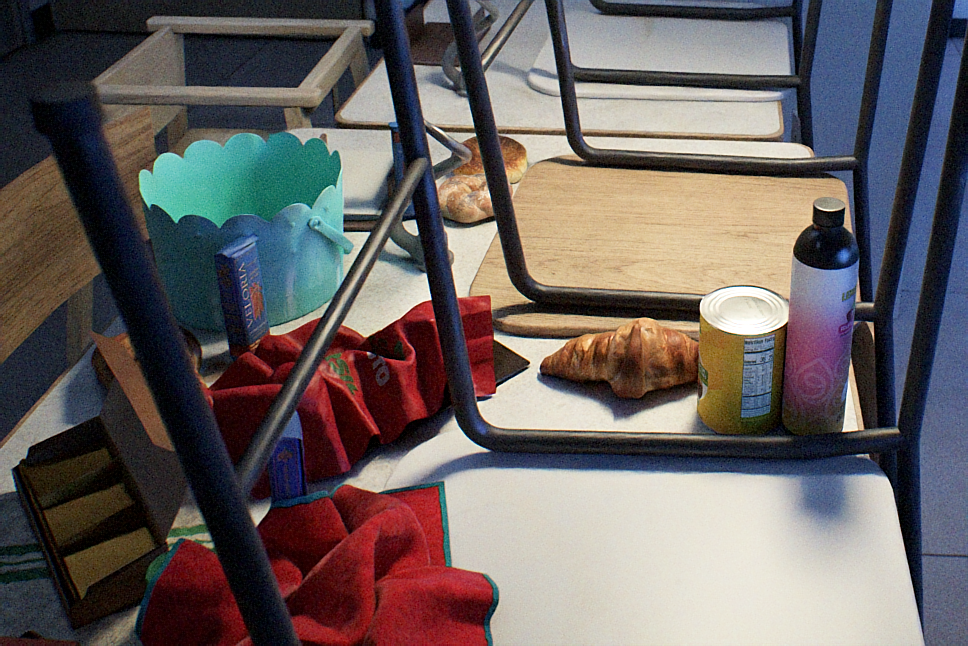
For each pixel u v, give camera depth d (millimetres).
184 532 833
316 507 795
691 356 1011
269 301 1073
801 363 927
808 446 905
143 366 465
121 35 4025
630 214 1296
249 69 3764
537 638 746
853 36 2295
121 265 443
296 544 786
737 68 1748
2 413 2109
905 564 818
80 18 4011
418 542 798
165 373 466
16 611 762
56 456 879
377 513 818
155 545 798
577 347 1013
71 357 1776
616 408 990
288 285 1078
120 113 1790
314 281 1102
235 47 3953
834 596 788
